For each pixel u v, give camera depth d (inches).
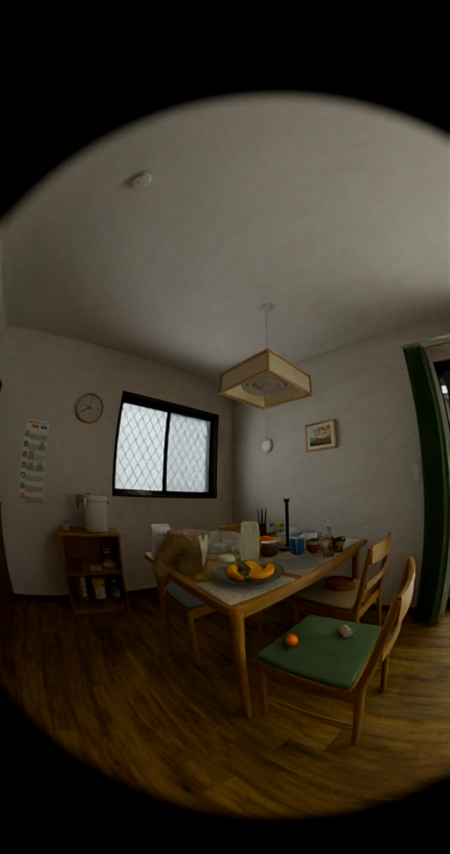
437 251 30.13
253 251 39.21
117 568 57.21
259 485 99.87
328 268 44.27
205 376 102.35
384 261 38.78
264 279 48.84
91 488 61.11
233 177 18.50
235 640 23.92
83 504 50.76
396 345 66.35
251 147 11.51
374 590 48.97
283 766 9.31
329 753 11.36
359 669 19.47
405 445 63.18
